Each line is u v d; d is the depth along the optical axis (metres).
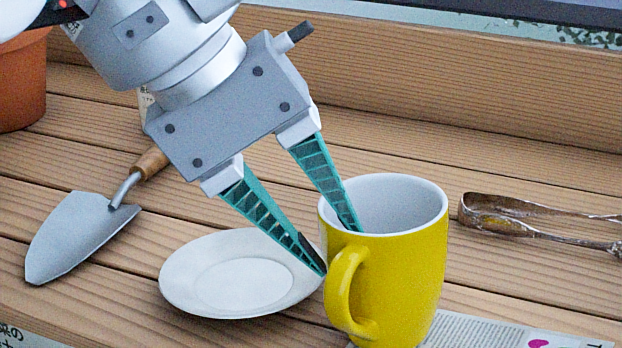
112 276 0.898
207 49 0.651
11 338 1.131
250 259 0.895
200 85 0.654
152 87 0.666
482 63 1.052
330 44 1.132
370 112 1.145
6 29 0.553
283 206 0.982
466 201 0.940
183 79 0.653
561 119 1.035
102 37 0.625
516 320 0.802
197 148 0.688
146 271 0.902
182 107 0.664
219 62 0.655
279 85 0.673
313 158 0.718
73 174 1.069
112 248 0.938
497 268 0.866
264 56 0.664
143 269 0.905
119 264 0.914
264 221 0.736
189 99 0.659
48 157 1.108
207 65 0.652
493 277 0.856
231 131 0.684
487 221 0.905
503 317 0.807
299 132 0.689
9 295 0.883
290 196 0.997
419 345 0.785
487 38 1.038
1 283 0.900
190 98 0.658
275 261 0.890
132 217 0.957
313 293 0.856
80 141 1.140
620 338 0.771
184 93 0.657
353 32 1.111
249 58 0.666
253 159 1.069
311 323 0.827
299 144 0.697
